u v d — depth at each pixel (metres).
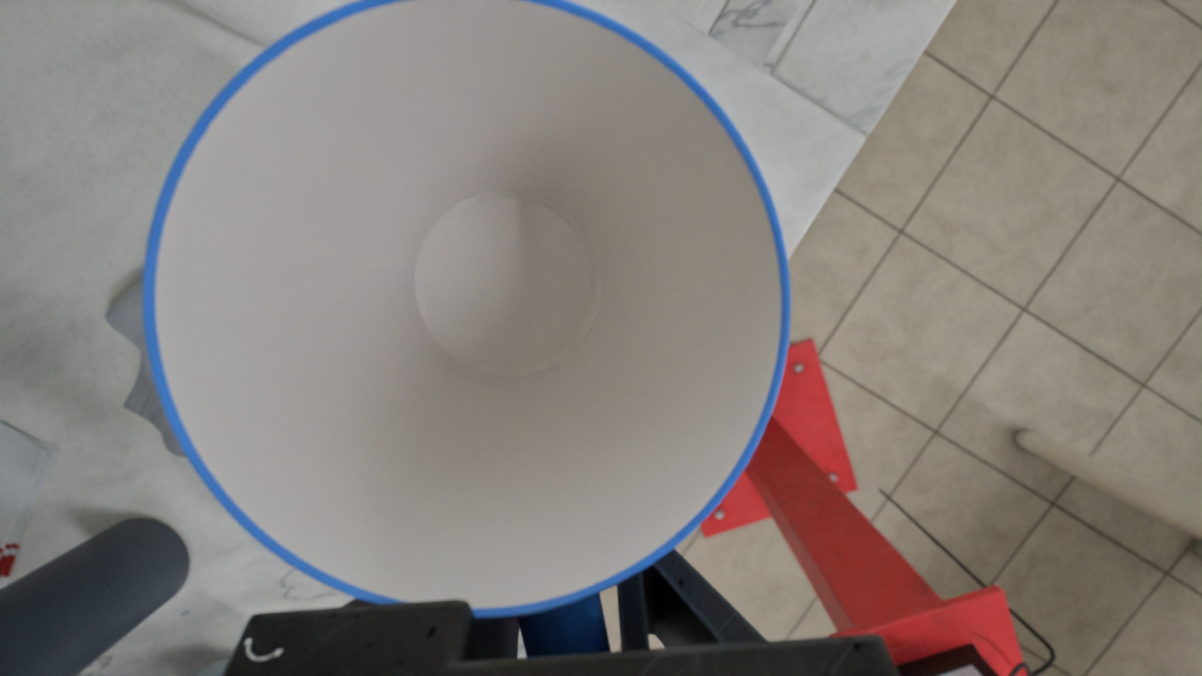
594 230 0.179
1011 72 1.265
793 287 1.338
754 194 0.089
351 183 0.121
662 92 0.090
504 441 0.146
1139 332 1.336
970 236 1.314
